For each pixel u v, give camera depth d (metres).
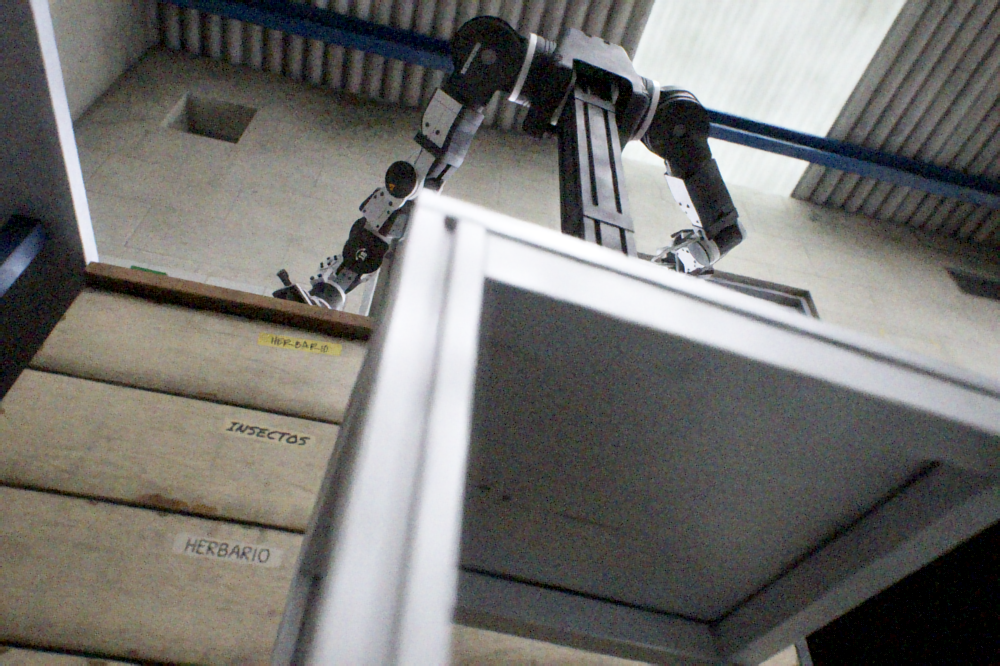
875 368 0.428
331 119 2.567
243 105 2.498
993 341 2.549
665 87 1.094
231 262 1.931
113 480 0.746
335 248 2.072
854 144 2.802
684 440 0.506
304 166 2.324
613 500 0.563
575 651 0.733
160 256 1.885
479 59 1.000
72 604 0.654
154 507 0.741
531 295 0.369
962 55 2.573
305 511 0.772
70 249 0.946
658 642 0.667
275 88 2.629
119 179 2.066
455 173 2.505
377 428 0.270
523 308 0.375
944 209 2.980
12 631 0.627
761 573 0.631
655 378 0.463
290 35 2.613
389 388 0.286
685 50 2.600
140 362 0.859
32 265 0.969
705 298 0.414
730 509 0.564
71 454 0.756
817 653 1.355
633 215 2.583
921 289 2.689
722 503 0.558
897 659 1.356
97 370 0.837
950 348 2.452
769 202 2.898
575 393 0.477
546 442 0.516
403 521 0.255
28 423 0.770
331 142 2.461
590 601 0.671
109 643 0.638
